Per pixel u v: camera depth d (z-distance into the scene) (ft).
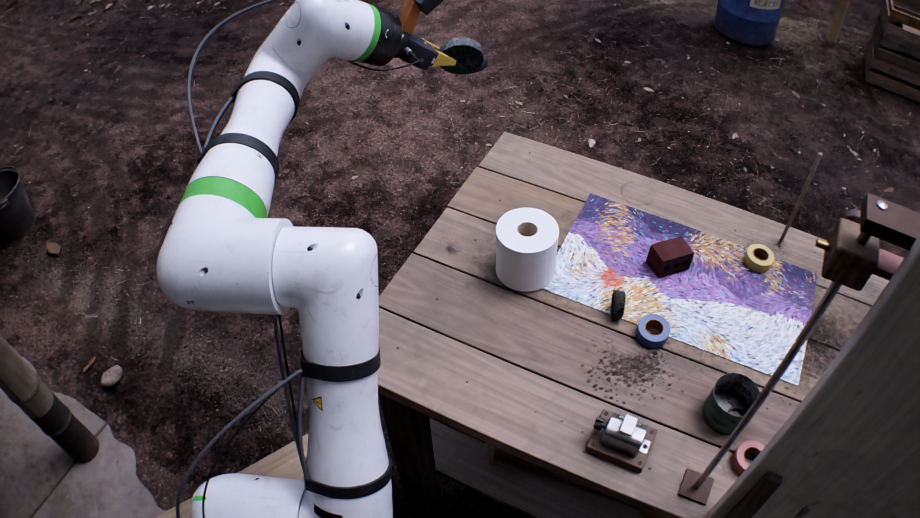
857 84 10.392
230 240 2.526
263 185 2.902
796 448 2.335
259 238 2.526
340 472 2.731
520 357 3.817
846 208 8.262
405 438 4.463
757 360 3.723
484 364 3.792
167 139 9.598
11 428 6.260
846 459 2.227
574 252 4.345
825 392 2.046
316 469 2.772
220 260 2.501
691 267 4.230
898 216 1.612
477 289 4.166
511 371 3.755
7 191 8.380
